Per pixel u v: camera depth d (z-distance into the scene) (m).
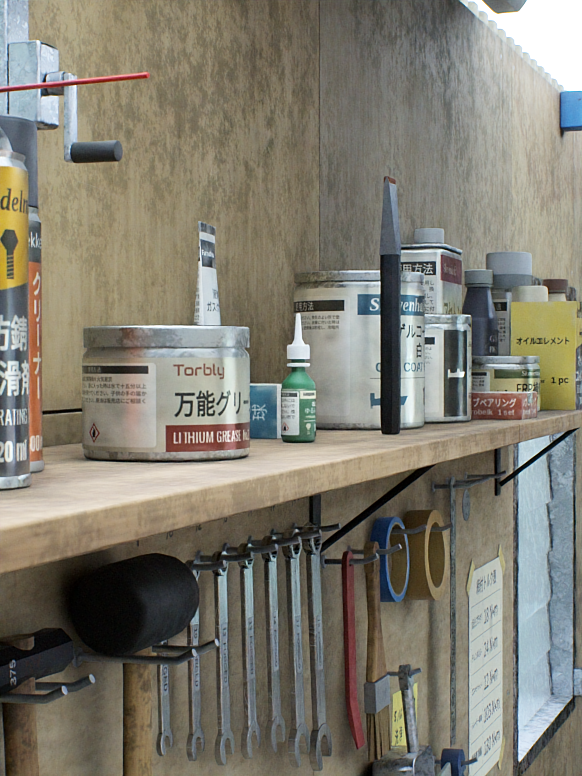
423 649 1.854
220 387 0.891
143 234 1.217
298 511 1.431
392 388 1.195
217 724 1.249
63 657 0.936
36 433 0.802
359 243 1.752
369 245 1.789
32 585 0.965
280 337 1.510
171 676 1.164
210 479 0.754
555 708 2.982
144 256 1.218
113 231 1.167
